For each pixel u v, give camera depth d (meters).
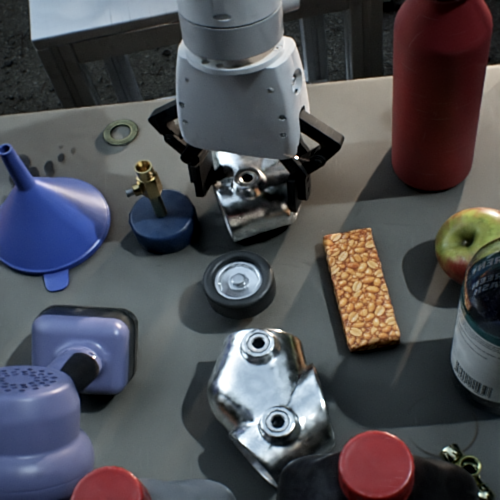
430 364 0.722
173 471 0.697
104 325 0.692
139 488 0.463
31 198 0.784
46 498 0.507
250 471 0.689
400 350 0.732
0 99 2.006
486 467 0.669
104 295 0.796
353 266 0.764
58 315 0.706
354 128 0.871
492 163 0.827
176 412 0.724
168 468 0.699
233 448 0.701
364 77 1.150
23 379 0.532
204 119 0.706
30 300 0.802
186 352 0.754
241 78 0.661
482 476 0.666
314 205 0.824
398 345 0.735
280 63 0.654
